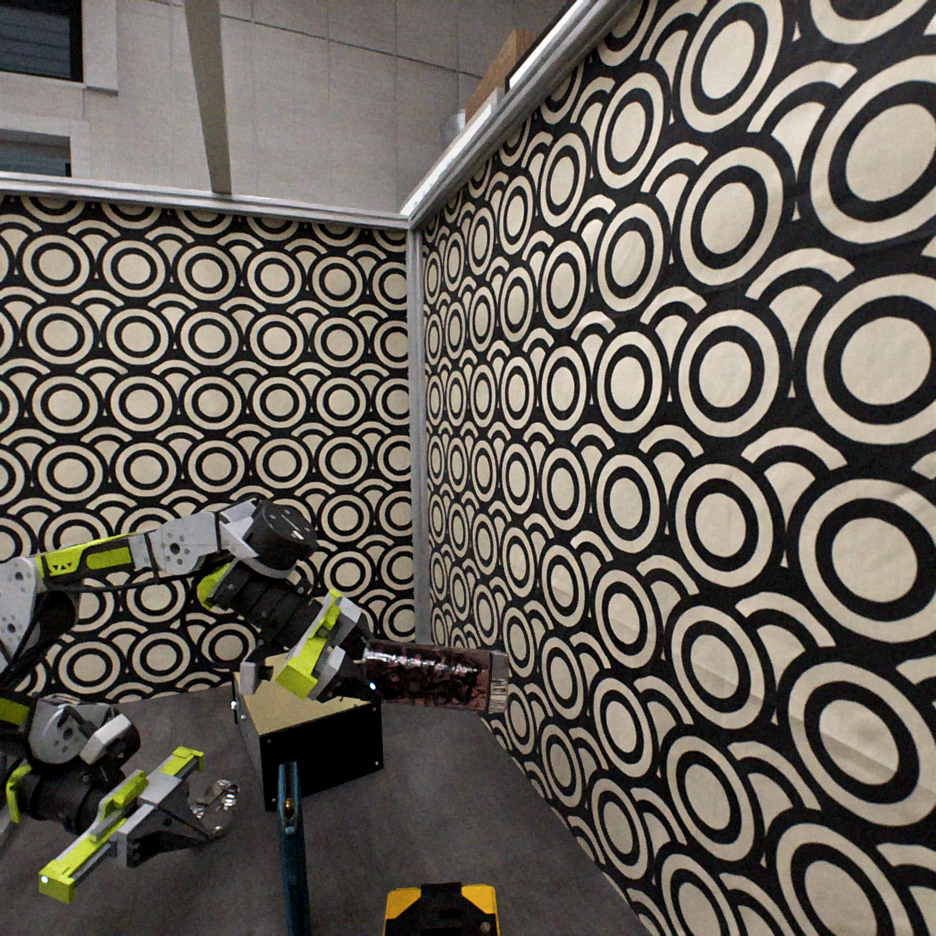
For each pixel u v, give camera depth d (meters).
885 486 0.327
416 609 1.240
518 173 0.744
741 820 0.440
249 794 0.777
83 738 0.543
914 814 0.315
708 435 0.458
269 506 0.546
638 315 0.532
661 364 0.506
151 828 0.503
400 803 0.760
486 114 1.030
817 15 0.344
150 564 0.546
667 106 0.478
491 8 1.698
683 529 0.490
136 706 1.018
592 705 0.640
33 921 0.559
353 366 1.150
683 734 0.501
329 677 0.507
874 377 0.330
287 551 0.526
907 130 0.302
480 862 0.654
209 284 1.031
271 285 1.074
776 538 0.401
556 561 0.703
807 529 0.377
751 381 0.415
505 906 0.591
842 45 0.331
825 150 0.348
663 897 0.533
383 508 1.201
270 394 1.091
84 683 1.003
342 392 1.146
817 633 0.373
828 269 0.353
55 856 0.652
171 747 0.889
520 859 0.657
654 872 0.545
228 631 1.097
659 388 0.510
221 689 1.088
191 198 0.986
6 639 0.586
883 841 0.333
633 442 0.550
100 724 0.565
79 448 0.970
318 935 0.556
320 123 1.520
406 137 1.624
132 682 1.035
